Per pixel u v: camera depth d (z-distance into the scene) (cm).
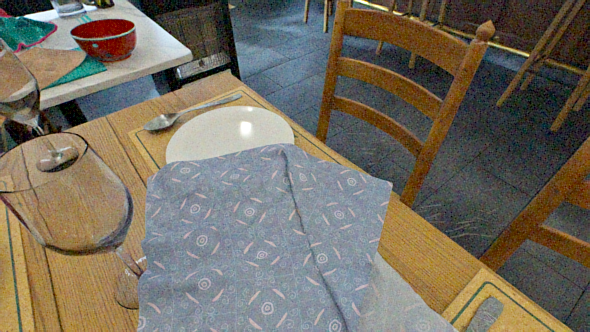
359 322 31.4
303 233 39.3
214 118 54.7
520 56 195.1
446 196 137.7
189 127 52.6
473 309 31.9
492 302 32.2
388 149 161.1
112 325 32.0
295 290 34.1
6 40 81.3
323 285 34.4
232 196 42.0
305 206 40.9
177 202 42.5
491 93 197.1
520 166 150.0
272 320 31.9
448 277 34.9
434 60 62.2
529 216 53.8
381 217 40.9
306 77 217.5
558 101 189.0
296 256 37.0
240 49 253.5
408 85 68.4
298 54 244.3
